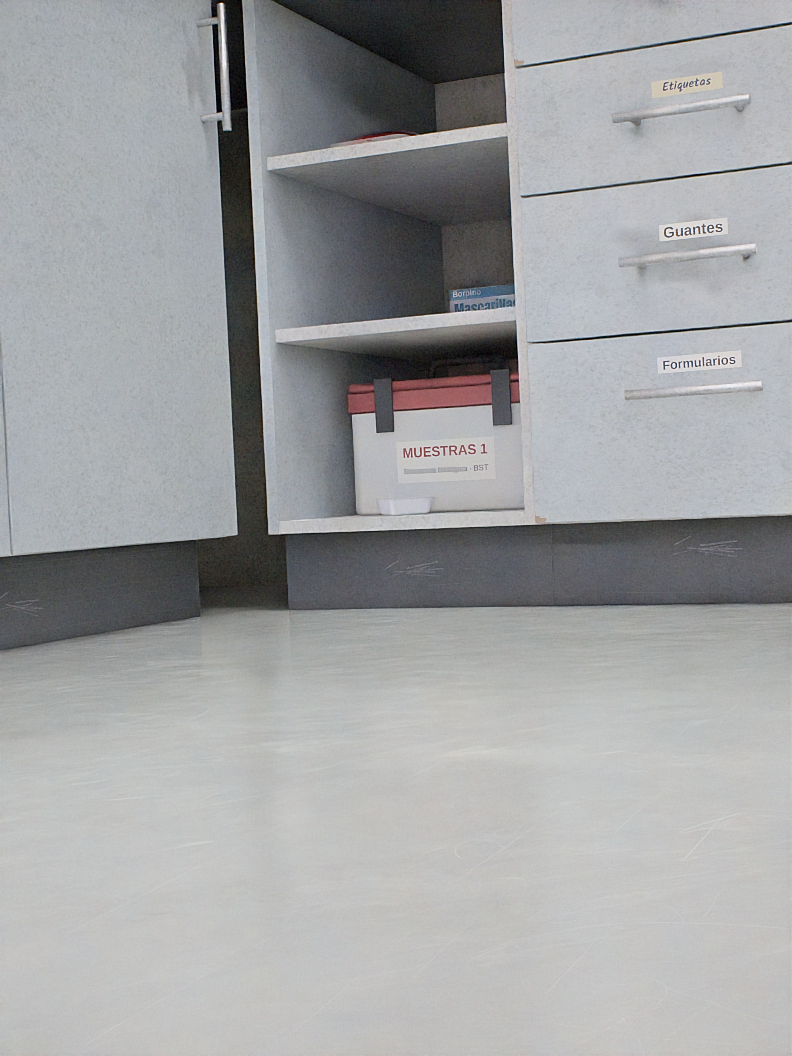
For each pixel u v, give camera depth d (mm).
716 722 1088
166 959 587
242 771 984
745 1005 506
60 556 2024
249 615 2287
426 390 2381
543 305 2107
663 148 2034
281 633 1961
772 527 2064
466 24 2510
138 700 1363
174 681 1494
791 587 2057
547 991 529
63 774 1004
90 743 1130
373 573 2298
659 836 750
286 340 2303
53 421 1908
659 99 2034
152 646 1868
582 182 2079
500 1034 490
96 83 2010
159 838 799
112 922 643
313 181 2403
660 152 2036
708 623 1821
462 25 2515
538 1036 487
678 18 2020
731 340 2008
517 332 2145
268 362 2301
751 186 1991
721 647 1561
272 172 2321
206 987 551
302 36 2419
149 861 749
